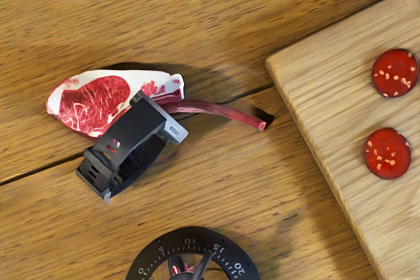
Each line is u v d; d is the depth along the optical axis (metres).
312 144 0.482
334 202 0.489
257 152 0.499
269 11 0.521
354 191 0.471
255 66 0.513
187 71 0.515
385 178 0.468
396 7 0.497
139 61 0.519
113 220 0.496
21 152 0.510
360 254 0.480
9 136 0.513
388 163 0.470
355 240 0.482
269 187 0.494
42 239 0.496
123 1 0.530
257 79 0.510
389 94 0.480
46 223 0.498
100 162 0.432
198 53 0.517
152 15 0.526
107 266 0.489
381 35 0.493
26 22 0.531
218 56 0.516
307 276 0.479
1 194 0.505
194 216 0.493
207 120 0.507
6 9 0.534
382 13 0.496
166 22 0.524
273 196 0.492
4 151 0.511
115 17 0.528
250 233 0.488
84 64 0.521
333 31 0.496
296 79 0.490
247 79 0.511
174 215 0.494
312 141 0.482
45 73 0.522
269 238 0.486
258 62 0.513
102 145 0.435
